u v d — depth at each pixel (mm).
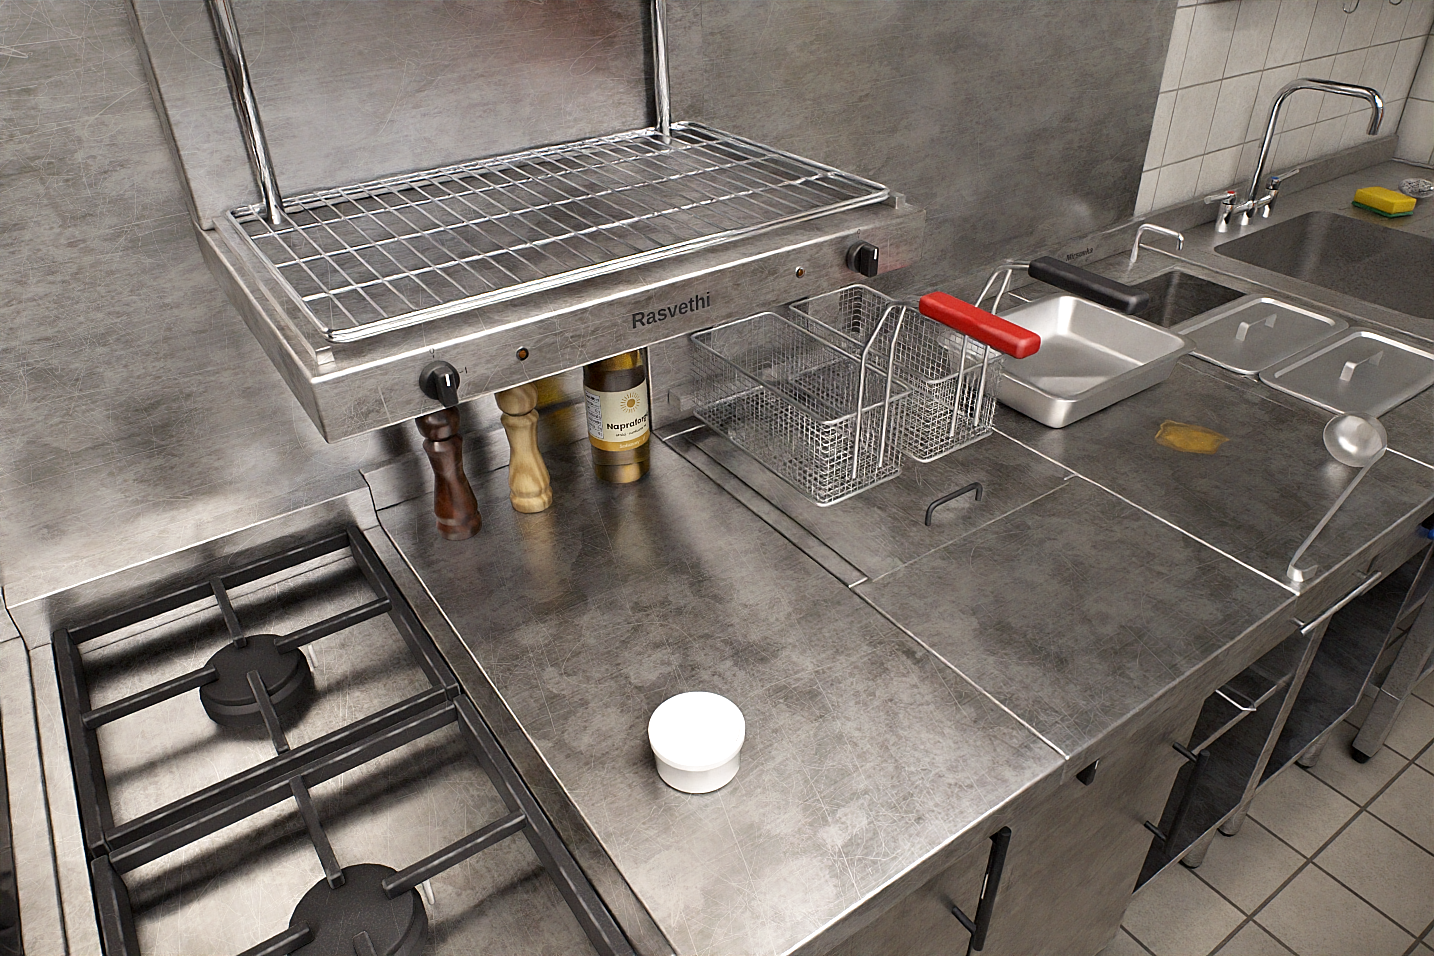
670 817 858
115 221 961
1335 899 1739
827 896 790
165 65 871
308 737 983
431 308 733
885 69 1429
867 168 1496
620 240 845
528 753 922
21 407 986
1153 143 1898
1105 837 1257
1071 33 1618
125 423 1052
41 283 948
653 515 1240
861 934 947
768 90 1330
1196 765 1218
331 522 1197
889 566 1138
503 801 912
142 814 906
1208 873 1792
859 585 1116
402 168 1034
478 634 1062
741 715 895
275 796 876
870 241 930
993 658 1013
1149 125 1855
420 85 1006
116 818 903
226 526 1138
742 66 1290
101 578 1066
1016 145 1666
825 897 789
